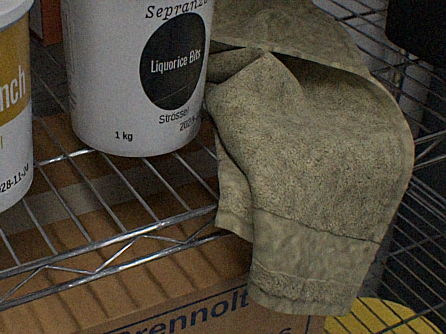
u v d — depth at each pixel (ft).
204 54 1.844
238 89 1.885
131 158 2.667
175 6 1.682
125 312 2.056
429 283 4.688
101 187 2.527
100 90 1.818
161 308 2.102
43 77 3.158
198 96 1.901
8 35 1.517
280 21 2.411
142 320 2.094
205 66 1.884
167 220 1.704
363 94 2.029
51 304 2.084
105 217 2.397
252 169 1.745
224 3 2.489
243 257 2.232
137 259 1.728
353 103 2.038
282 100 1.965
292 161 1.782
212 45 2.048
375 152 1.872
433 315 4.721
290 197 1.745
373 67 4.014
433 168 4.424
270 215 1.716
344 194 1.850
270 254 1.728
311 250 1.819
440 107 4.257
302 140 1.824
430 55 2.279
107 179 2.564
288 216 1.737
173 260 2.227
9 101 1.596
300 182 1.768
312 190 1.786
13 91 1.596
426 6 2.239
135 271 2.190
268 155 1.777
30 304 2.085
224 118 1.859
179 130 1.898
